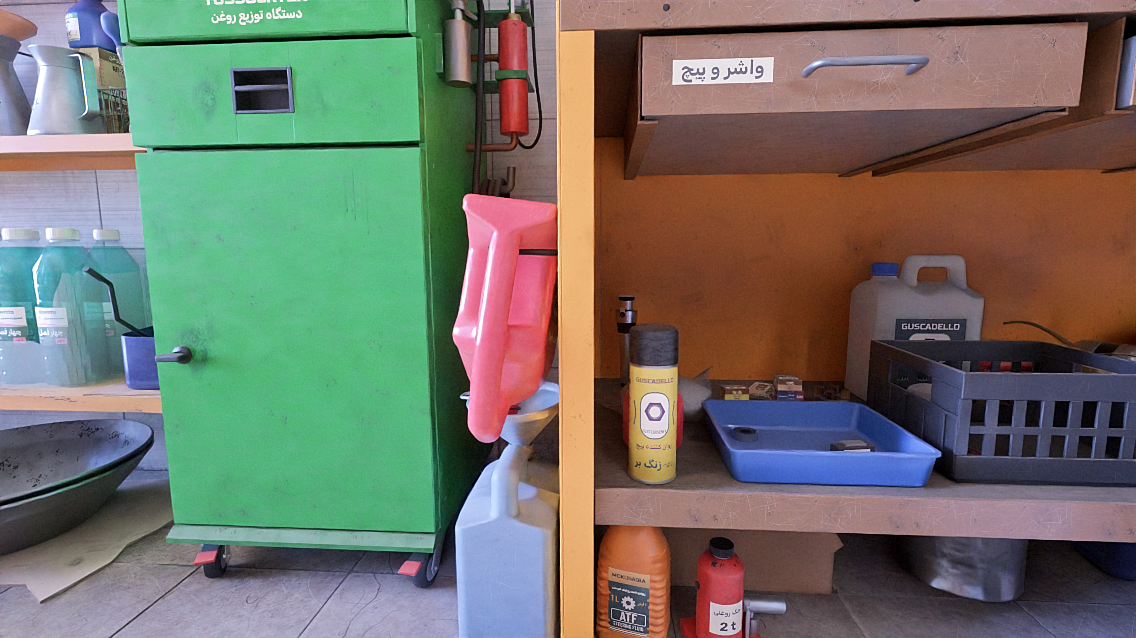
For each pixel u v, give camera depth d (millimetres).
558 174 599
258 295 825
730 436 848
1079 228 1129
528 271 667
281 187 801
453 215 944
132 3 780
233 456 864
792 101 582
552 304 683
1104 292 1142
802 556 871
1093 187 1116
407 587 900
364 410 837
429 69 813
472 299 668
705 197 1176
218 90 789
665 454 685
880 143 771
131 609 848
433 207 835
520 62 984
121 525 1094
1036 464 671
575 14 574
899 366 983
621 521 652
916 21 574
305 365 835
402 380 826
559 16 577
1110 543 916
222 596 879
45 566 954
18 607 854
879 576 924
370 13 758
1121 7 535
